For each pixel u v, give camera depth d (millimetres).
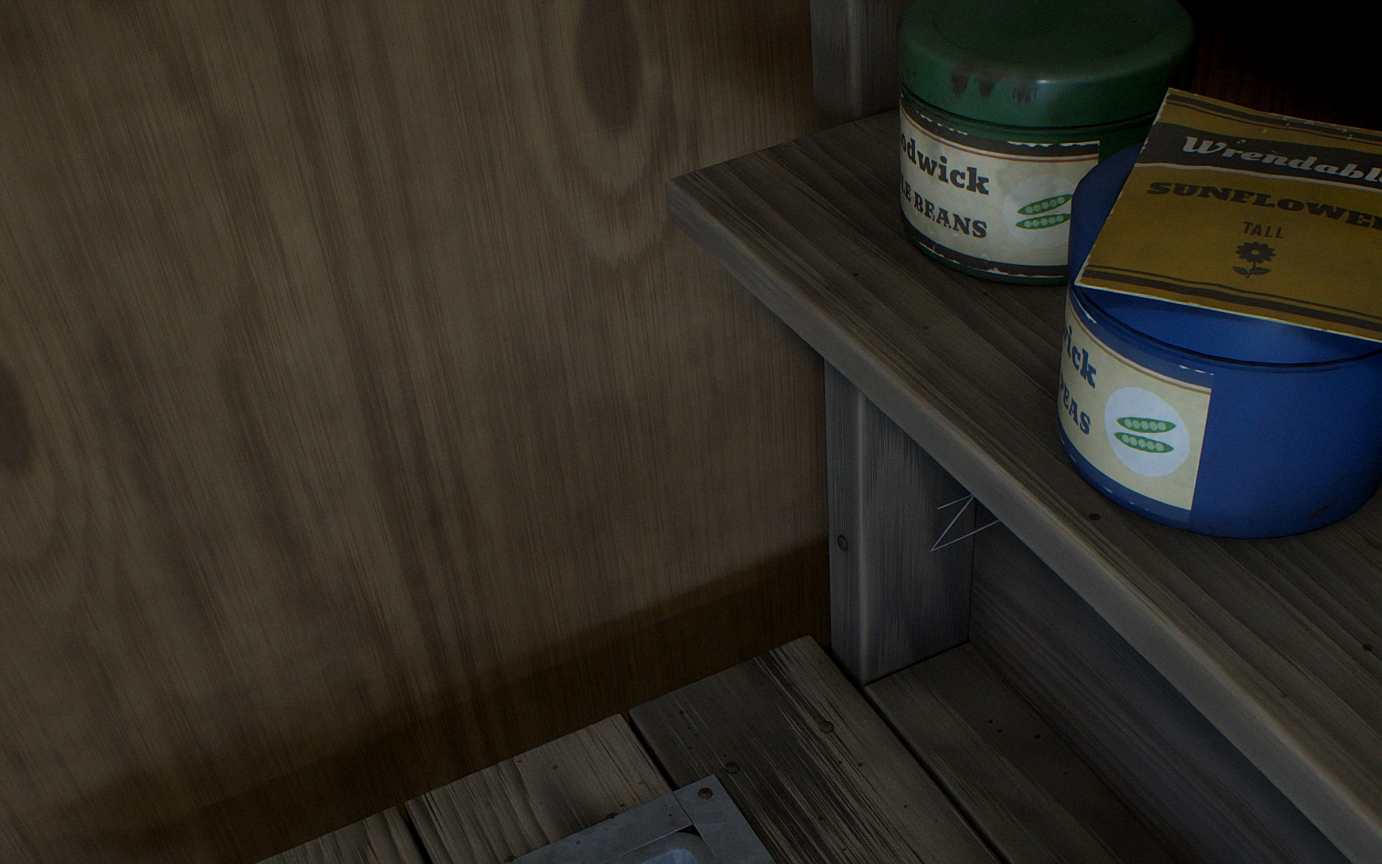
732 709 871
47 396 713
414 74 682
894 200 571
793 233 564
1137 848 763
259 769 921
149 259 689
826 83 636
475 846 829
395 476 824
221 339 731
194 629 835
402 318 763
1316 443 388
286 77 660
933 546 820
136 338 712
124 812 899
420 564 869
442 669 928
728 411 886
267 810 945
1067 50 472
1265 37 618
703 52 731
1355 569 402
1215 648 390
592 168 750
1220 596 403
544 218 758
